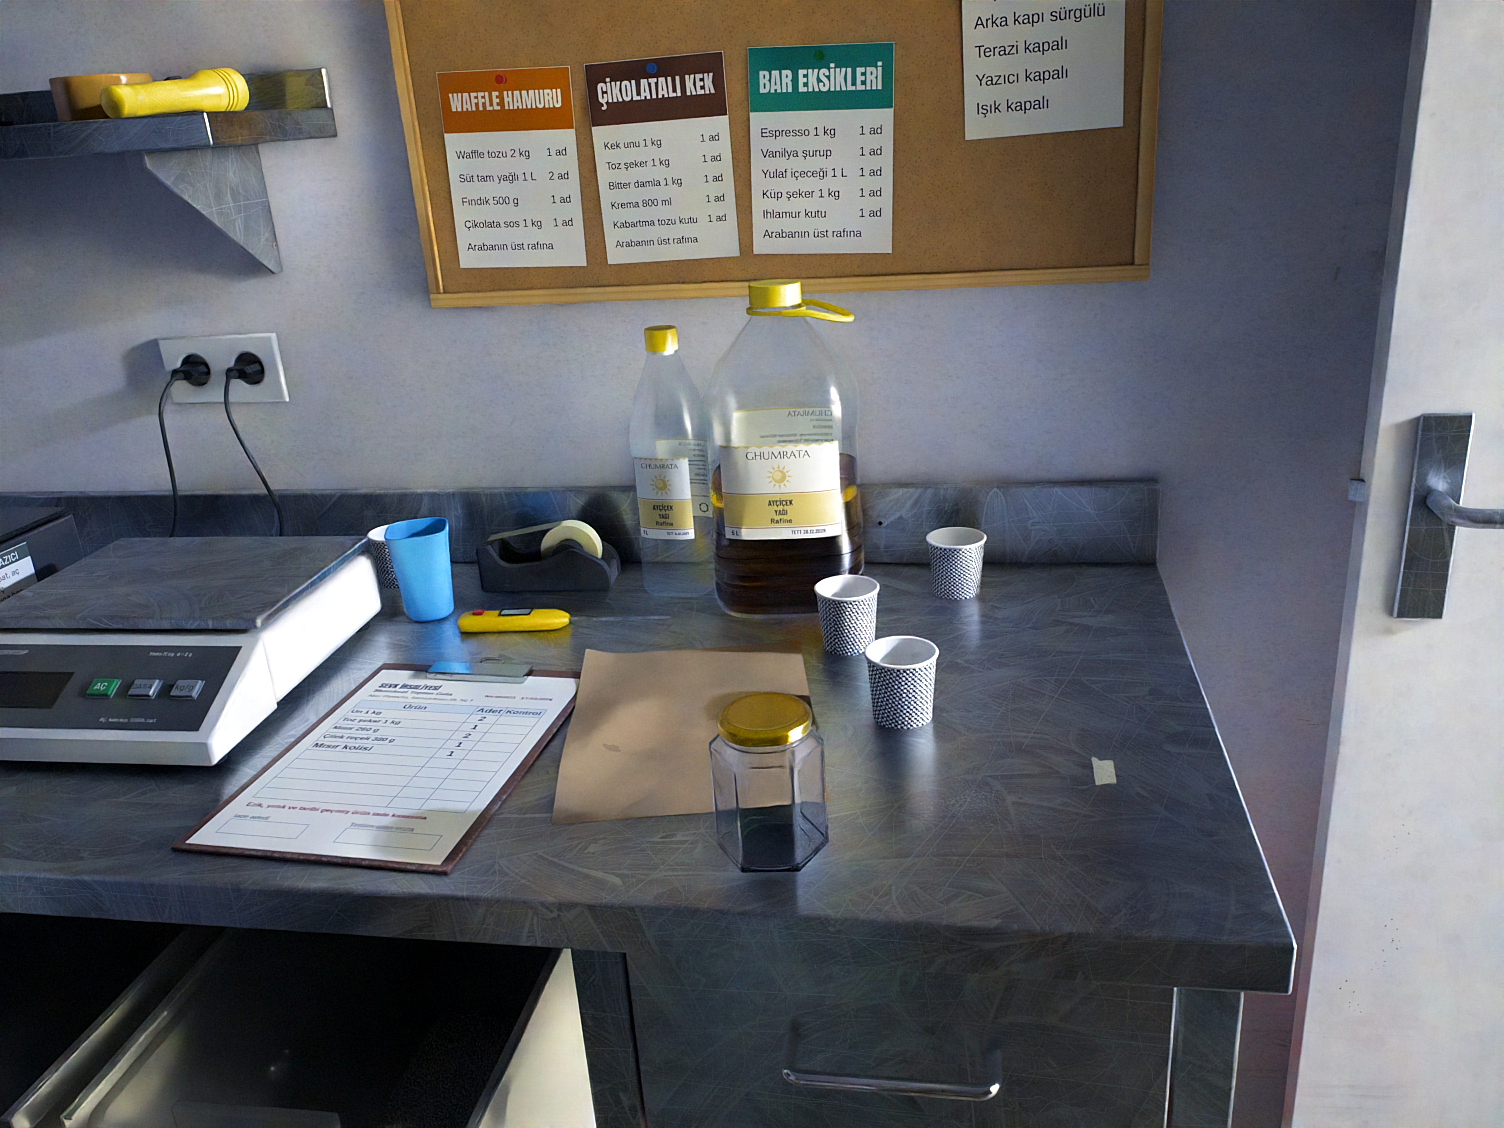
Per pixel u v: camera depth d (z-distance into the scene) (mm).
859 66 1189
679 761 982
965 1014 824
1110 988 796
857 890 808
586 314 1346
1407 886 1249
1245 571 1323
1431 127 998
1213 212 1198
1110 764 937
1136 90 1156
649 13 1206
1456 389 1067
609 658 1172
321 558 1211
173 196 1380
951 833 863
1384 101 1137
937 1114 860
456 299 1345
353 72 1294
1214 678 1374
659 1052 884
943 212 1226
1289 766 1397
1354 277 1197
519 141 1273
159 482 1522
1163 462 1295
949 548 1233
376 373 1416
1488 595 1127
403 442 1443
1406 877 1246
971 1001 819
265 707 1074
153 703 1031
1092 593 1252
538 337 1366
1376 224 1176
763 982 844
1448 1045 1308
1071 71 1158
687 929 806
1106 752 954
